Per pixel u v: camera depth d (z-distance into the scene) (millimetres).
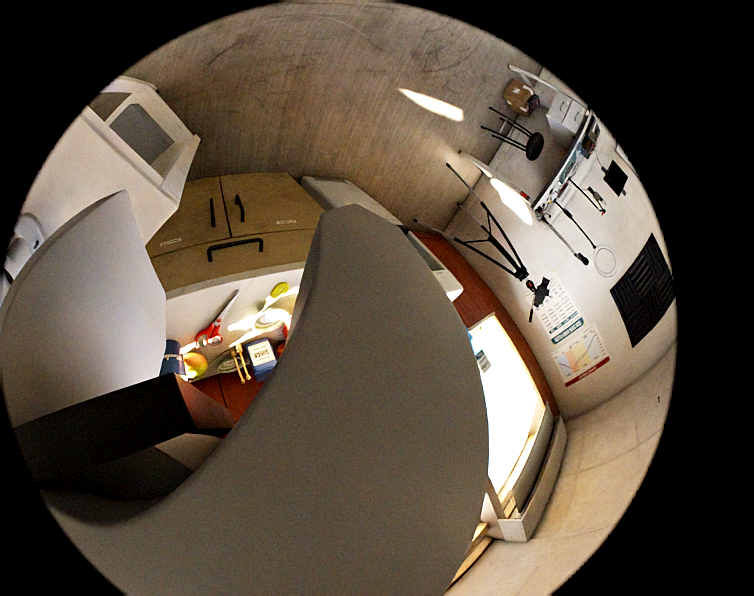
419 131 823
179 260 363
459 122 757
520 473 715
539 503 541
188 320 375
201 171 619
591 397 847
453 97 550
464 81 394
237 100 391
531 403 1260
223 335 487
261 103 454
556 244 996
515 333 1497
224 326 460
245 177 675
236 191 585
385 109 648
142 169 109
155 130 214
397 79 453
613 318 603
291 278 442
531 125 541
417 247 807
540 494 579
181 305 332
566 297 1051
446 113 687
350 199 833
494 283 1709
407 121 742
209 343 464
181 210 459
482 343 1659
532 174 887
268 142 658
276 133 631
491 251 1623
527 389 1295
